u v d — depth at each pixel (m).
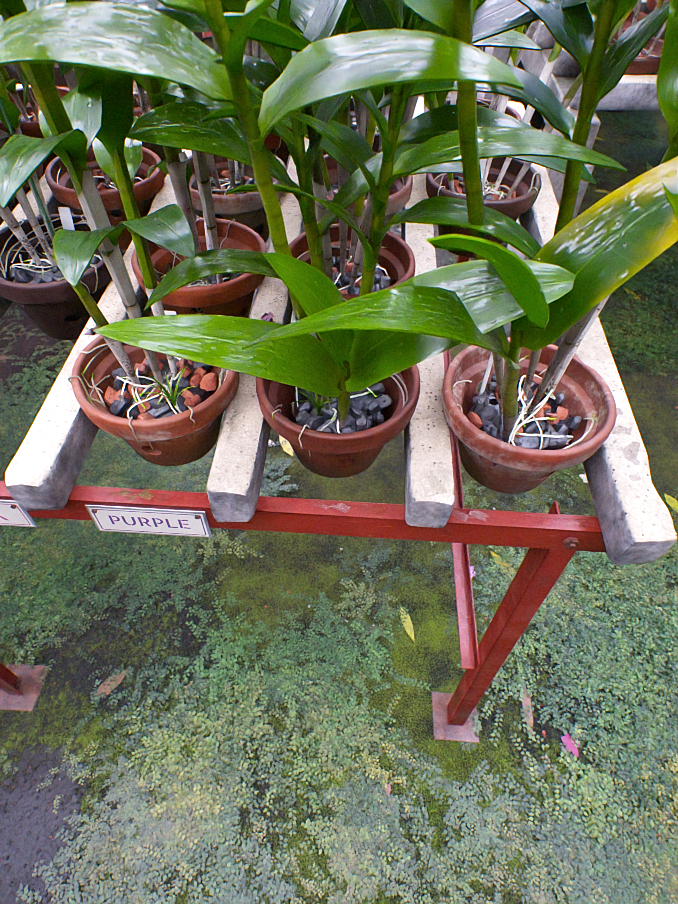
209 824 1.057
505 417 0.542
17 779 1.109
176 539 1.434
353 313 0.326
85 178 0.443
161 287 0.539
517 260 0.304
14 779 1.109
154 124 0.471
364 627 1.298
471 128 0.338
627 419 0.624
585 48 0.418
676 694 1.217
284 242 0.388
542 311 0.350
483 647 0.910
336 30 0.563
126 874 1.013
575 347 0.593
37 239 0.830
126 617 1.312
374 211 0.453
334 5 0.441
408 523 0.596
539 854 1.037
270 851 1.037
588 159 0.383
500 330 0.424
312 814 1.074
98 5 0.270
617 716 1.175
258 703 1.196
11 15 0.355
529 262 0.363
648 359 1.883
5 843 1.047
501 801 1.086
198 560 1.405
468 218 0.394
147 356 0.608
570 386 0.649
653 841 1.052
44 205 0.756
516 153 0.381
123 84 0.460
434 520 0.584
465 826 1.065
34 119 1.097
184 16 0.436
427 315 0.341
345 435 0.566
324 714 1.171
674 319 2.014
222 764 1.116
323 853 1.037
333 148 0.558
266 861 1.029
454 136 0.414
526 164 0.889
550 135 0.399
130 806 1.080
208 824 1.059
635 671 1.235
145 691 1.210
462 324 0.357
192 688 1.209
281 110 0.290
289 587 1.361
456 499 1.160
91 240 0.417
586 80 0.421
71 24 0.262
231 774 1.111
